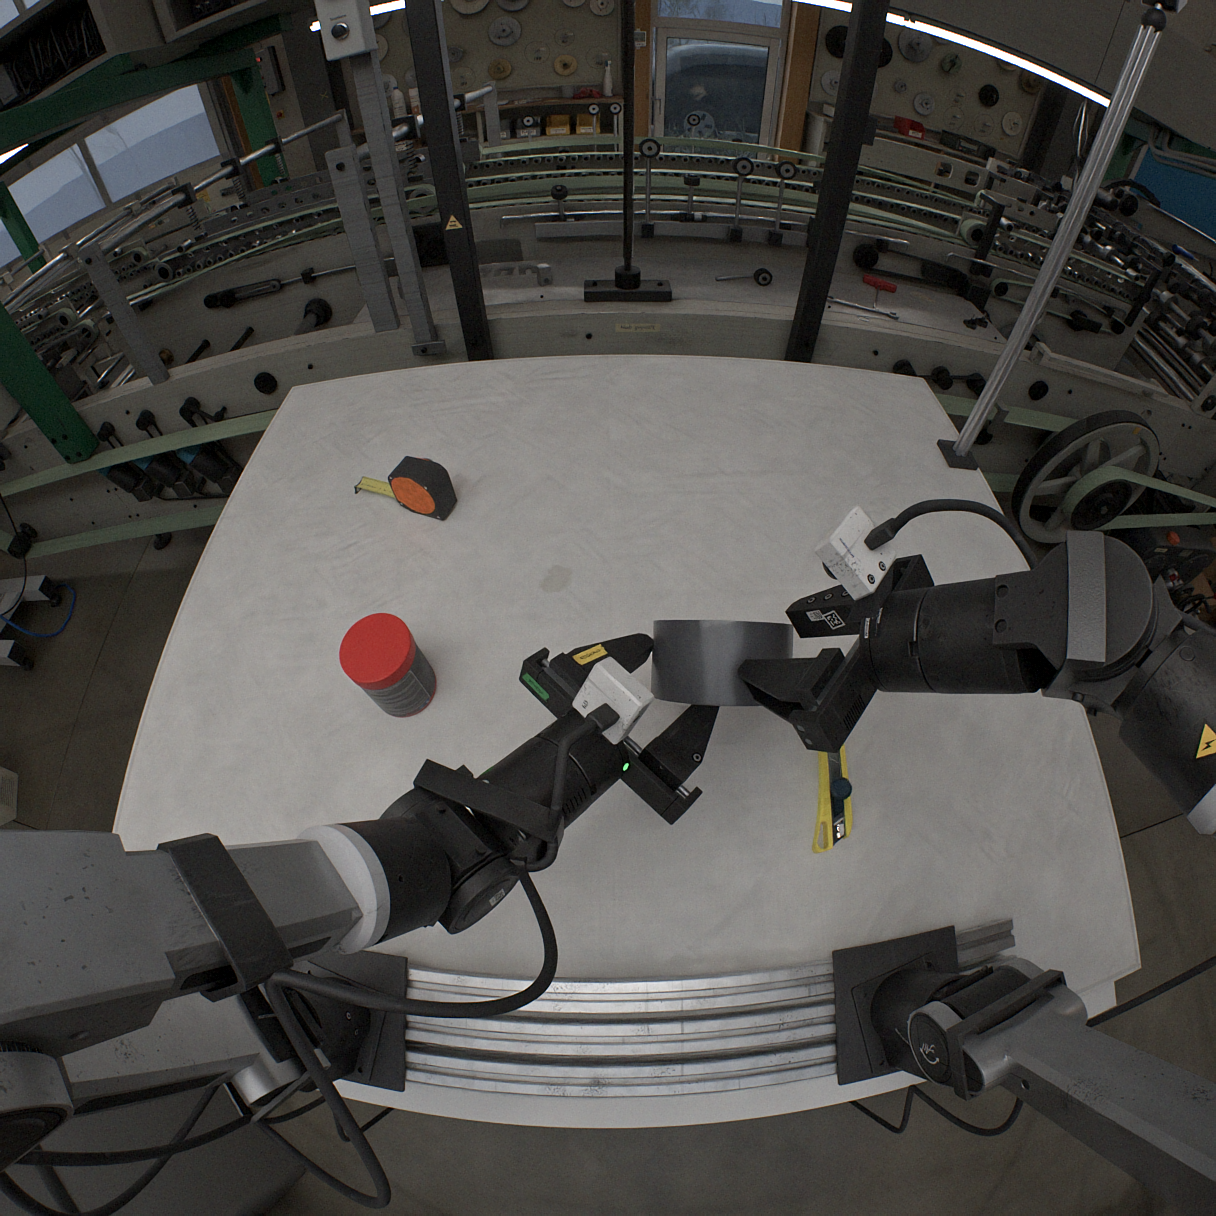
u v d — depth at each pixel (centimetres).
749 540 66.7
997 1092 78.5
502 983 38.6
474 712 55.2
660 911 44.6
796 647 58.7
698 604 61.8
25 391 90.0
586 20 216.3
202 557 67.5
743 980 38.5
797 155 149.7
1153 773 13.3
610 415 79.9
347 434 80.1
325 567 65.6
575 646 59.2
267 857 16.5
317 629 60.6
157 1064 13.3
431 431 79.2
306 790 50.2
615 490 71.3
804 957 41.6
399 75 237.5
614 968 41.9
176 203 94.4
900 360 113.6
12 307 106.5
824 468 73.9
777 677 31.1
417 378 87.6
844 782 48.0
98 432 112.5
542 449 75.9
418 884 21.0
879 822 48.0
